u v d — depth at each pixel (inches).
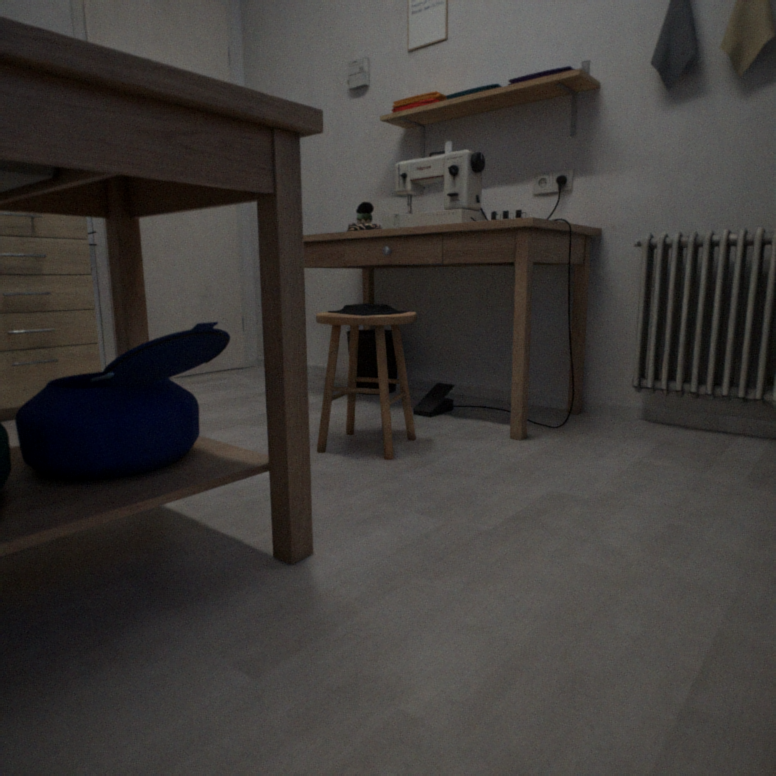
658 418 89.85
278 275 41.78
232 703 30.91
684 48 78.74
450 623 37.94
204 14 129.30
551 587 42.27
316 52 124.27
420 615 38.86
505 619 38.34
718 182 80.77
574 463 70.43
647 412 90.77
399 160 114.56
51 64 28.21
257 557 47.14
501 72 98.56
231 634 36.92
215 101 34.97
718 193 80.96
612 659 34.26
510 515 55.13
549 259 81.48
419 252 86.91
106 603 40.57
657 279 83.07
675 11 79.01
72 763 27.13
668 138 83.93
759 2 73.00
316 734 28.76
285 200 41.28
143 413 42.21
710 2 78.37
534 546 48.74
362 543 49.51
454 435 83.35
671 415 88.57
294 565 45.78
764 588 41.93
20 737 28.70
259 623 38.08
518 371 79.01
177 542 49.93
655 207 86.33
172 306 131.21
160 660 34.44
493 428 87.08
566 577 43.66
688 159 82.70
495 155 101.43
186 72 33.38
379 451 75.87
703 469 67.91
